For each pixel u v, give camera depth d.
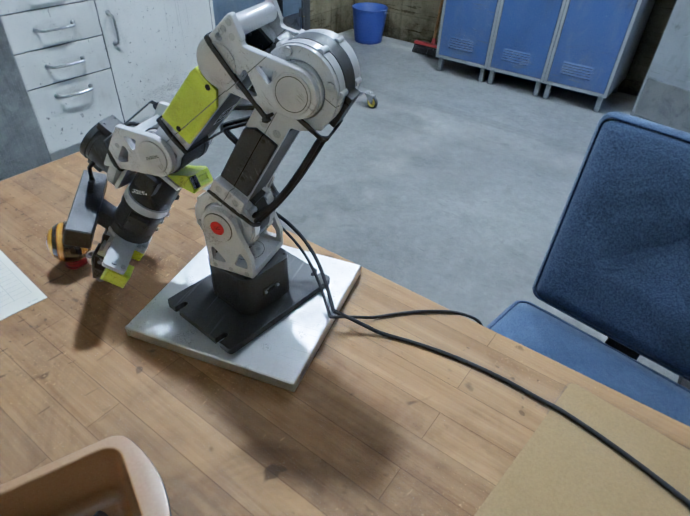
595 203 0.978
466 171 2.589
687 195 0.867
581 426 0.559
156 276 0.735
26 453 0.518
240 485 0.500
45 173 0.948
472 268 1.986
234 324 0.632
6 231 0.806
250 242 0.598
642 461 0.531
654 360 1.021
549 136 2.946
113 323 0.661
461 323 0.682
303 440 0.540
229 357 0.602
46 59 2.102
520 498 0.496
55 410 0.558
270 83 0.447
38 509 0.450
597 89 3.167
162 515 0.414
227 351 0.605
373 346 0.645
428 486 0.506
